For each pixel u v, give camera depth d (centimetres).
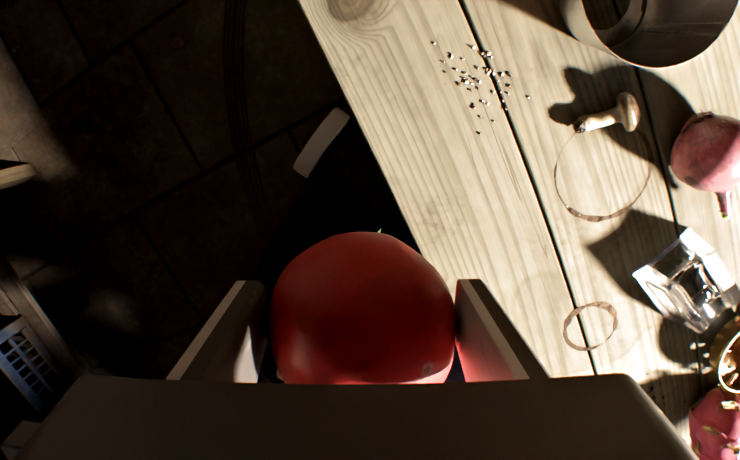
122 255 128.9
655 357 42.8
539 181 37.3
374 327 10.1
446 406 5.5
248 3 101.9
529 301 41.4
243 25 103.6
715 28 24.8
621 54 30.0
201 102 111.0
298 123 112.2
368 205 97.7
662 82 33.5
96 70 109.7
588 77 34.0
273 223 121.6
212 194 120.0
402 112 36.1
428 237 39.8
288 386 5.9
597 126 33.9
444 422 5.2
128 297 134.1
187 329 137.3
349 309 10.2
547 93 34.7
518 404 5.4
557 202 37.8
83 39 106.9
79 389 5.6
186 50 106.6
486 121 35.9
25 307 110.2
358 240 11.9
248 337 10.3
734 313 40.4
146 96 111.4
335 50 34.8
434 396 5.6
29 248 131.1
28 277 135.1
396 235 100.0
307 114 110.4
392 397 5.6
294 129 112.1
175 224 123.9
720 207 33.3
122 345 141.2
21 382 101.8
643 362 43.1
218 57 106.8
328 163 92.9
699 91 33.4
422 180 38.0
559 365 43.8
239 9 102.5
